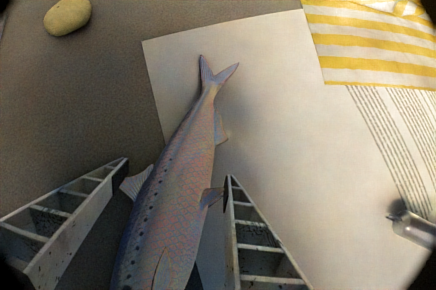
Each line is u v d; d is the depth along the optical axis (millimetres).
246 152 175
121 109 187
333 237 154
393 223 152
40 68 201
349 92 196
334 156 175
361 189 166
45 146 174
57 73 199
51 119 183
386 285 141
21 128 179
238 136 180
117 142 177
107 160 172
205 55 206
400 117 189
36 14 228
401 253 149
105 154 173
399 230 143
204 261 149
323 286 143
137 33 215
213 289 142
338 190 166
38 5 234
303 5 232
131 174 169
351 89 197
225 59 205
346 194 165
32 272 63
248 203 124
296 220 159
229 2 232
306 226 157
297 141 179
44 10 230
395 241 153
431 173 171
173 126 182
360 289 141
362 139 181
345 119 187
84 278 142
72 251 90
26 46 211
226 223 119
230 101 190
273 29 219
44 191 162
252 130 182
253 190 165
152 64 202
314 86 197
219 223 157
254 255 94
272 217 159
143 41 211
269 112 187
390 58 210
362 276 145
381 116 189
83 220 99
